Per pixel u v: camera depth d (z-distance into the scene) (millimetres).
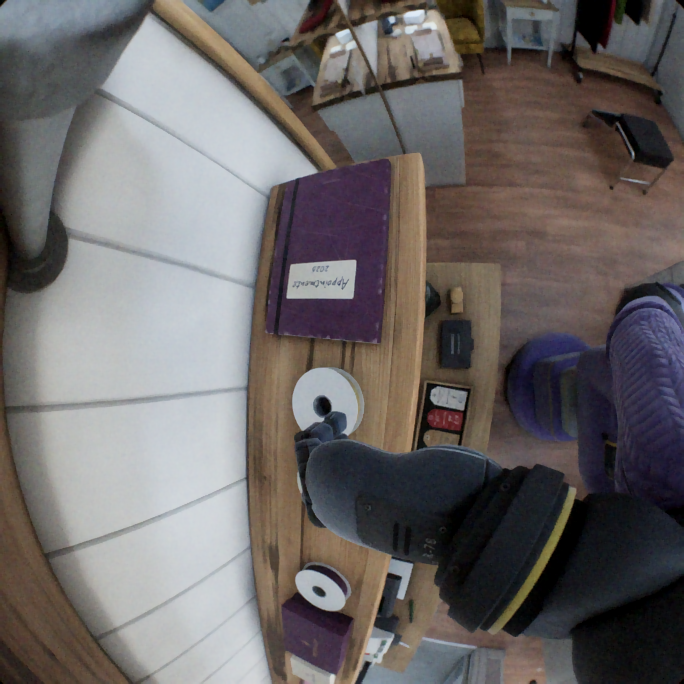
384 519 84
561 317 1115
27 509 78
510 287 1258
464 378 572
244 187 297
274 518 312
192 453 256
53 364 121
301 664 246
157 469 212
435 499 75
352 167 266
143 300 199
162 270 214
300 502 293
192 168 221
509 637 942
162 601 176
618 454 71
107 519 149
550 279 1146
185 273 240
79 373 143
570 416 693
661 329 80
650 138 441
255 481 328
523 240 1217
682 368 50
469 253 1369
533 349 1064
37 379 108
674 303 104
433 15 621
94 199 135
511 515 52
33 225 53
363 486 91
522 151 1179
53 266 111
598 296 1000
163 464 219
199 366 267
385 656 570
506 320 1267
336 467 100
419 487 79
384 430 251
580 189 1013
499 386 1270
